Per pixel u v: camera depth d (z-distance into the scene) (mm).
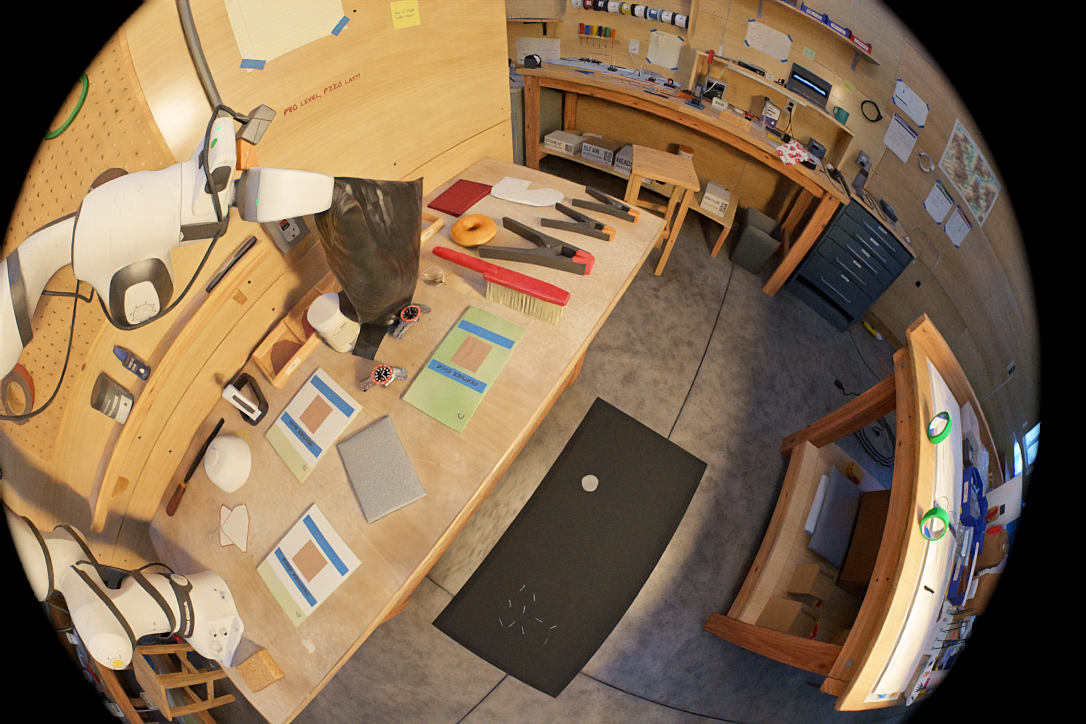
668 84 1263
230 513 441
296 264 602
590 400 1424
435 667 931
